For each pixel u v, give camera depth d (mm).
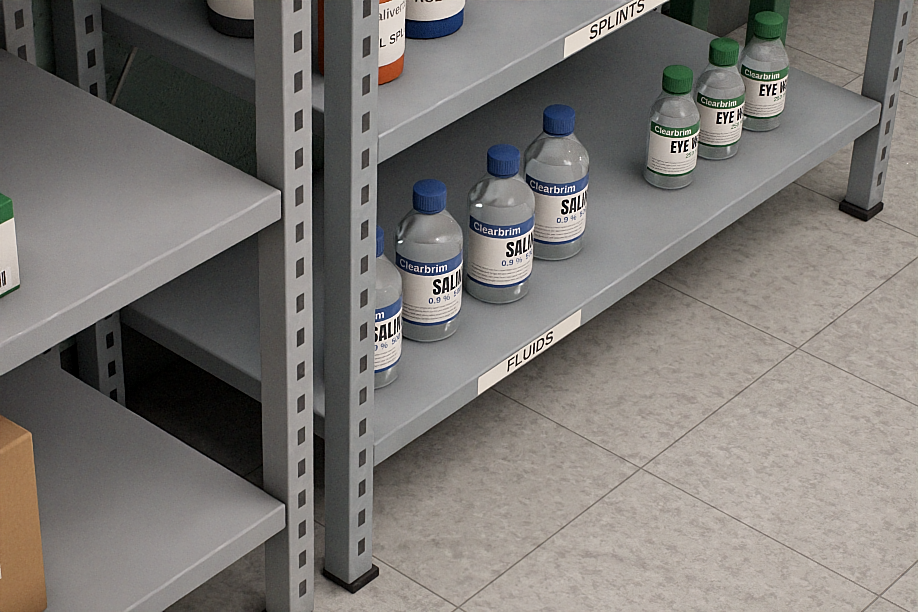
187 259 1973
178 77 2511
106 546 2177
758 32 2773
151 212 2000
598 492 2531
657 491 2536
